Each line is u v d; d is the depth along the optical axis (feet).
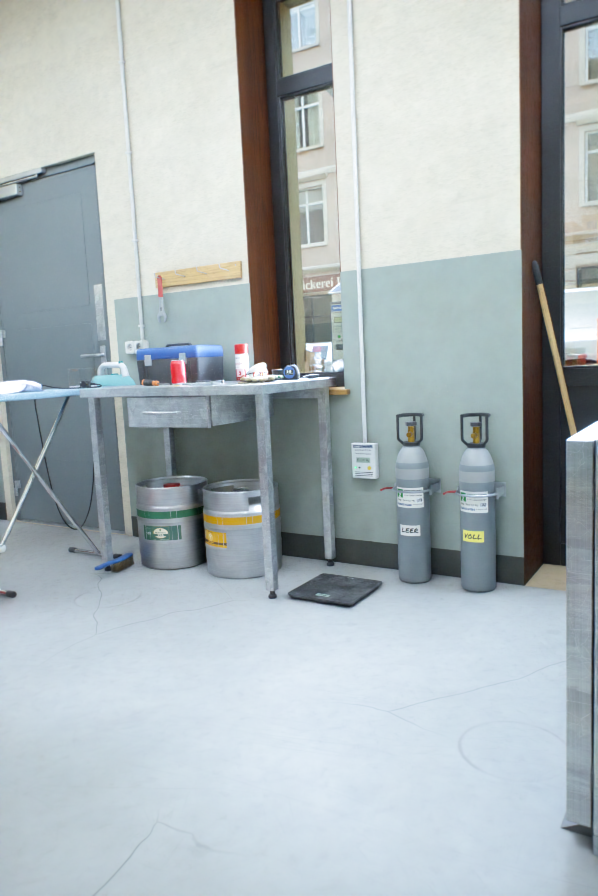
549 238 9.662
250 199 11.032
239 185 10.931
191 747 5.787
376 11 9.414
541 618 8.212
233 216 11.067
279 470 11.243
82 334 13.368
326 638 7.923
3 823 4.920
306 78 10.921
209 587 9.947
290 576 10.279
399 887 4.152
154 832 4.749
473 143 8.973
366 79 9.614
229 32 10.661
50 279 13.636
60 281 13.495
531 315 9.361
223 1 10.645
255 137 11.104
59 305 13.599
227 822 4.816
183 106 11.296
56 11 12.483
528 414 9.360
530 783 5.090
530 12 8.914
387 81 9.462
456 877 4.210
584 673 4.231
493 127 8.818
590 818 4.331
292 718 6.180
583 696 4.253
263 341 11.438
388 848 4.486
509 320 9.027
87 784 5.338
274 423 11.174
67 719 6.353
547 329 9.281
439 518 9.899
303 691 6.676
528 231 9.112
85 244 13.019
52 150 12.997
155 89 11.548
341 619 8.481
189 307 11.775
